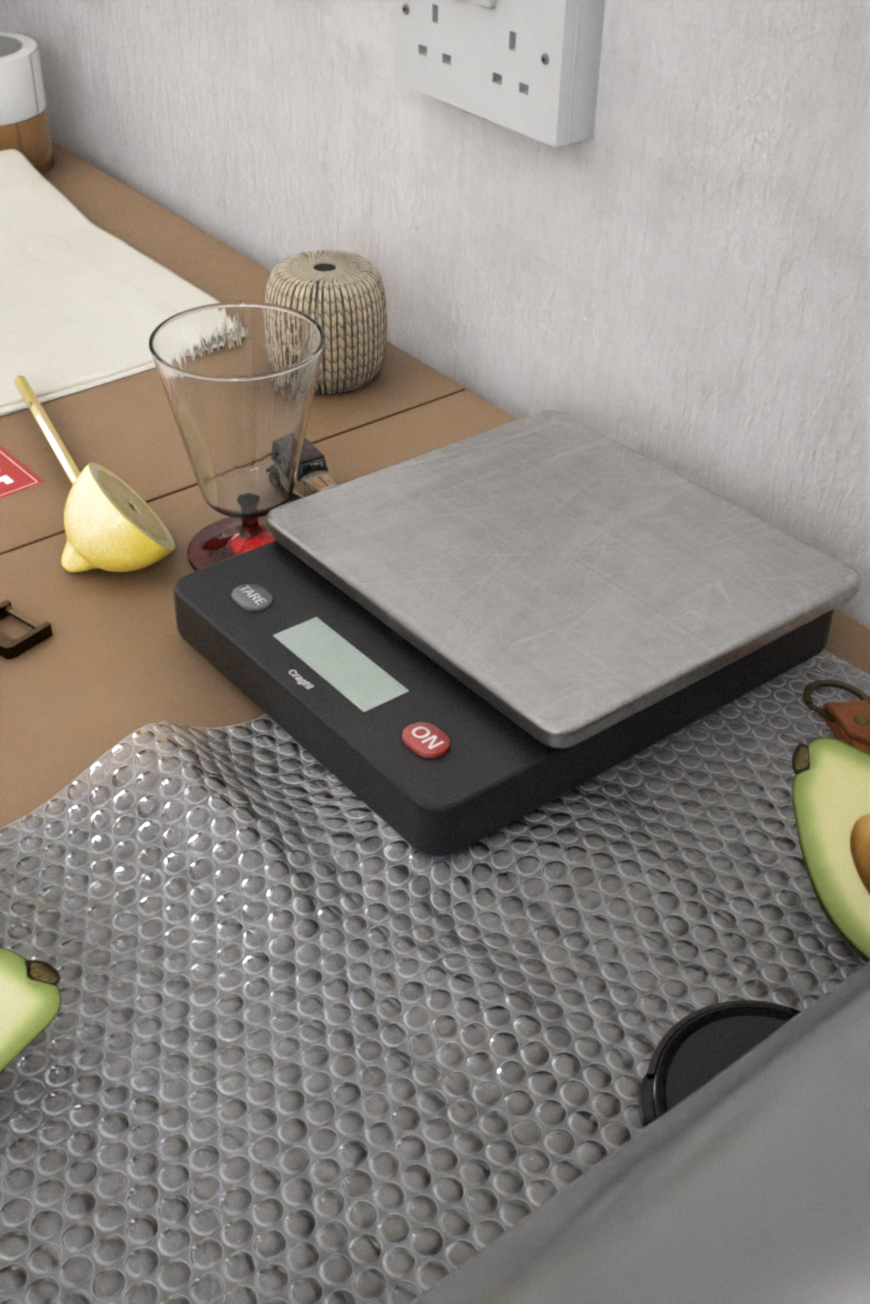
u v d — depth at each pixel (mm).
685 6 714
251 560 706
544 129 785
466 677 614
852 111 661
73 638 707
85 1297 444
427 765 584
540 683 604
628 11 744
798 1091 494
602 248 823
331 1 939
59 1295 444
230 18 1040
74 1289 445
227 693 675
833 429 738
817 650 690
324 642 651
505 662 616
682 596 659
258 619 665
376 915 569
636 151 775
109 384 917
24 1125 491
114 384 917
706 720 667
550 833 606
